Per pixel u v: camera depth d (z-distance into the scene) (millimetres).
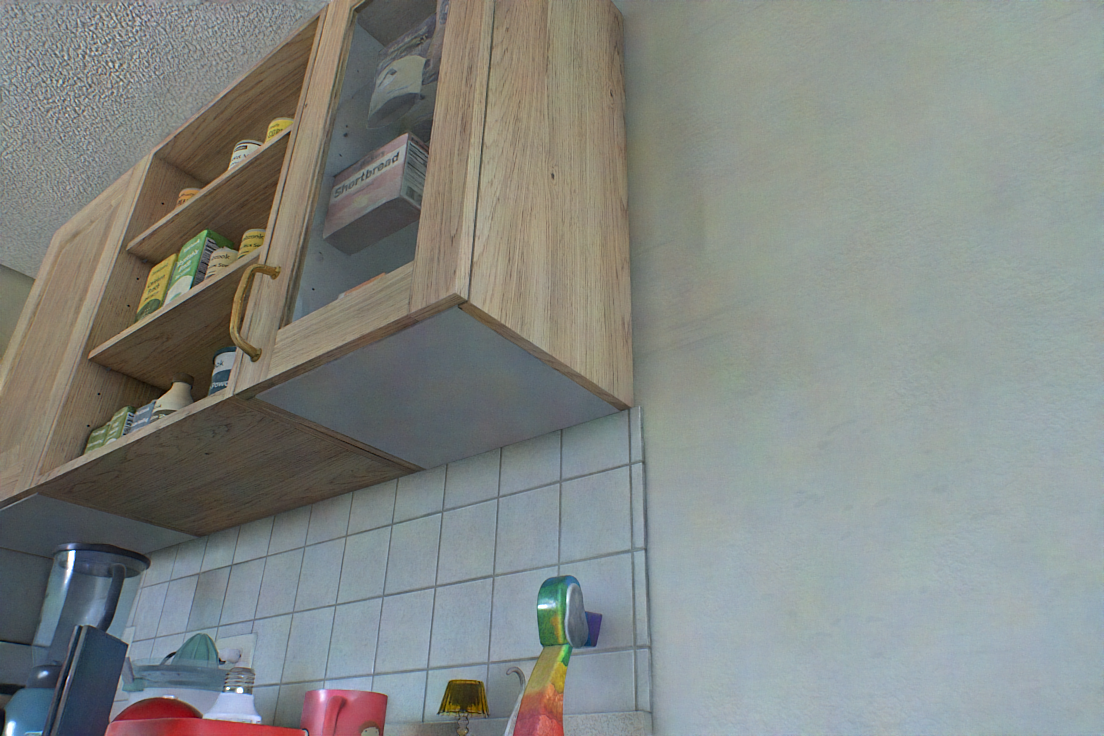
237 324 986
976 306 791
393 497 1230
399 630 1105
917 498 753
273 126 1416
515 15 1054
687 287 1038
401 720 1036
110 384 1467
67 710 459
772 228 989
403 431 1086
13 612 1672
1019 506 697
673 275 1062
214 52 1837
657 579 893
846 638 743
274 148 1308
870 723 702
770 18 1144
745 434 897
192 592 1488
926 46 954
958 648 683
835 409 841
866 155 945
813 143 1003
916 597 719
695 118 1158
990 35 905
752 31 1156
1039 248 775
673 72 1231
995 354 761
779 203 998
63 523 1496
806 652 760
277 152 1316
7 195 2296
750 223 1015
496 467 1114
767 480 857
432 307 812
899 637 715
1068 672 629
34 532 1552
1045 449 702
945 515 732
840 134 982
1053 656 639
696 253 1052
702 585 855
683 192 1113
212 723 512
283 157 1326
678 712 816
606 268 1058
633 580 902
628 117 1256
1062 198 781
